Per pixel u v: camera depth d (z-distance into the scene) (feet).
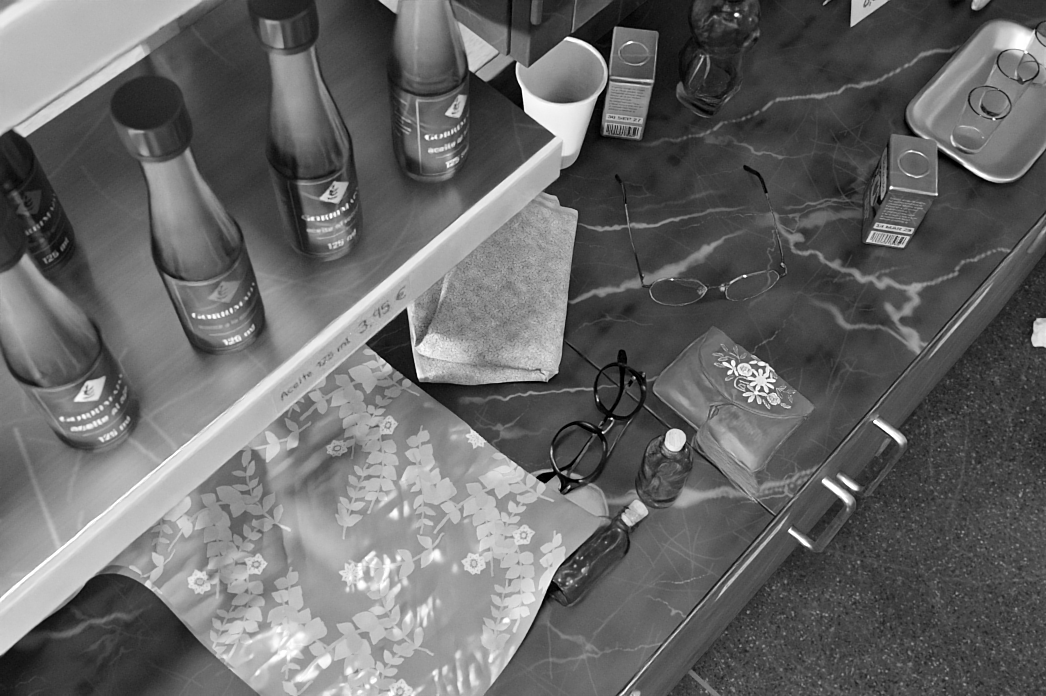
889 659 6.027
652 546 3.147
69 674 2.930
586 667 2.989
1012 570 6.279
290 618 2.986
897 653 6.043
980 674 6.010
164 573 3.028
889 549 6.306
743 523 3.188
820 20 4.066
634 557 3.131
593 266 3.556
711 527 3.179
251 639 2.960
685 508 3.202
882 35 4.045
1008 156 3.801
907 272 3.592
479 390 3.345
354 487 3.150
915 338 3.483
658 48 3.976
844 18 4.075
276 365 2.102
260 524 3.122
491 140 2.358
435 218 2.264
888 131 3.848
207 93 2.385
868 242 3.618
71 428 1.908
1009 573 6.270
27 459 1.999
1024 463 6.577
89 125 2.335
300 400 3.270
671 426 3.316
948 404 6.732
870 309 3.524
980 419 6.695
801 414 3.324
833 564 6.254
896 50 4.015
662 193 3.694
